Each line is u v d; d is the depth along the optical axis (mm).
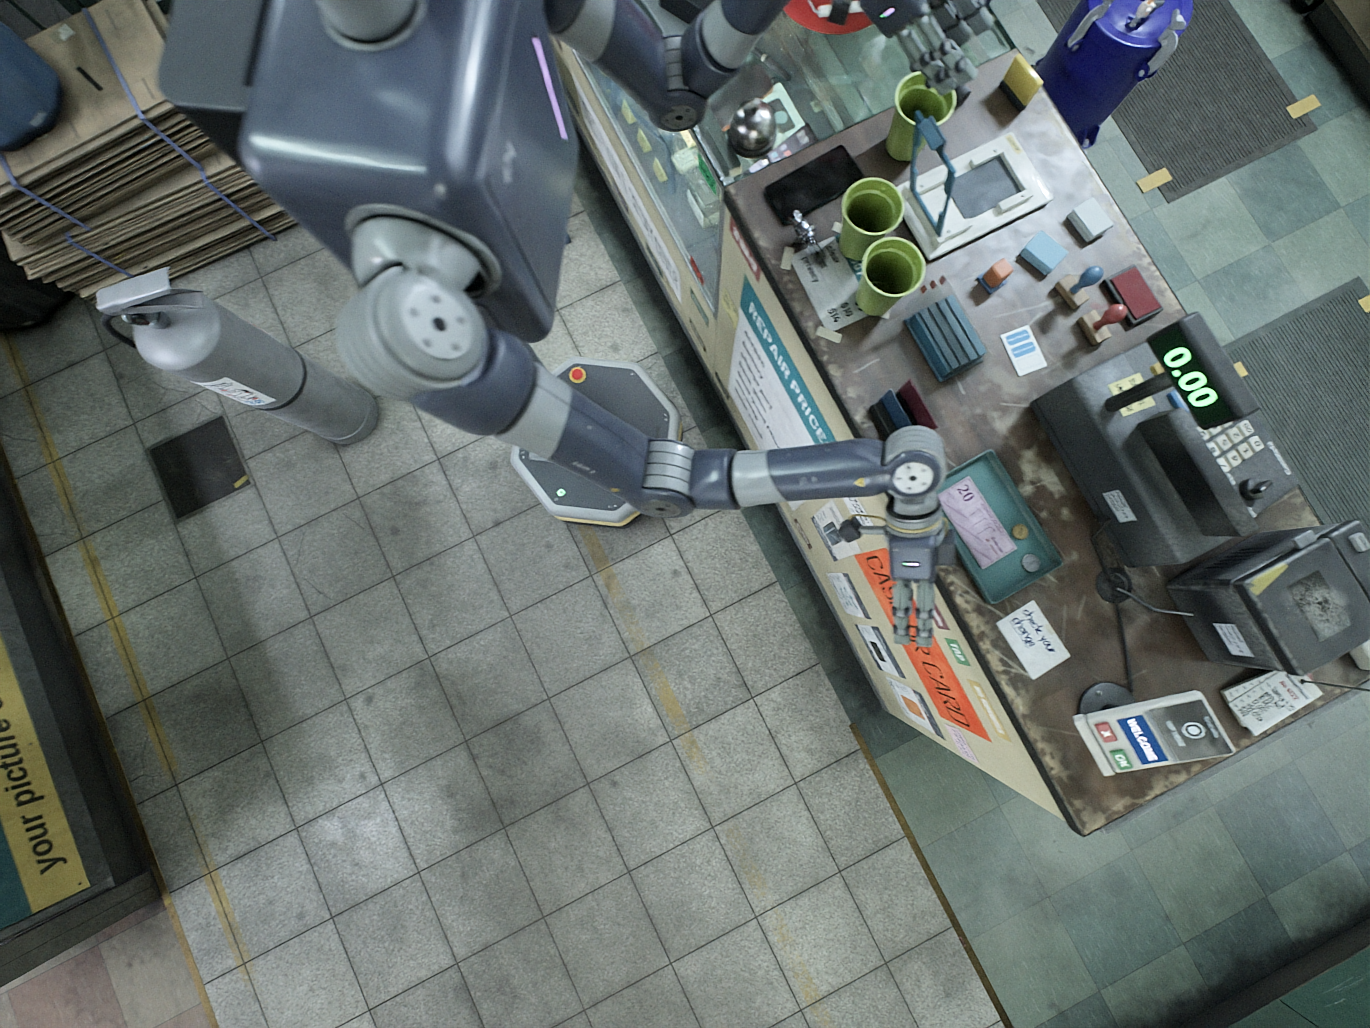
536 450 560
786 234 872
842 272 864
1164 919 1613
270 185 409
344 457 1782
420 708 1694
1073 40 1560
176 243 1750
